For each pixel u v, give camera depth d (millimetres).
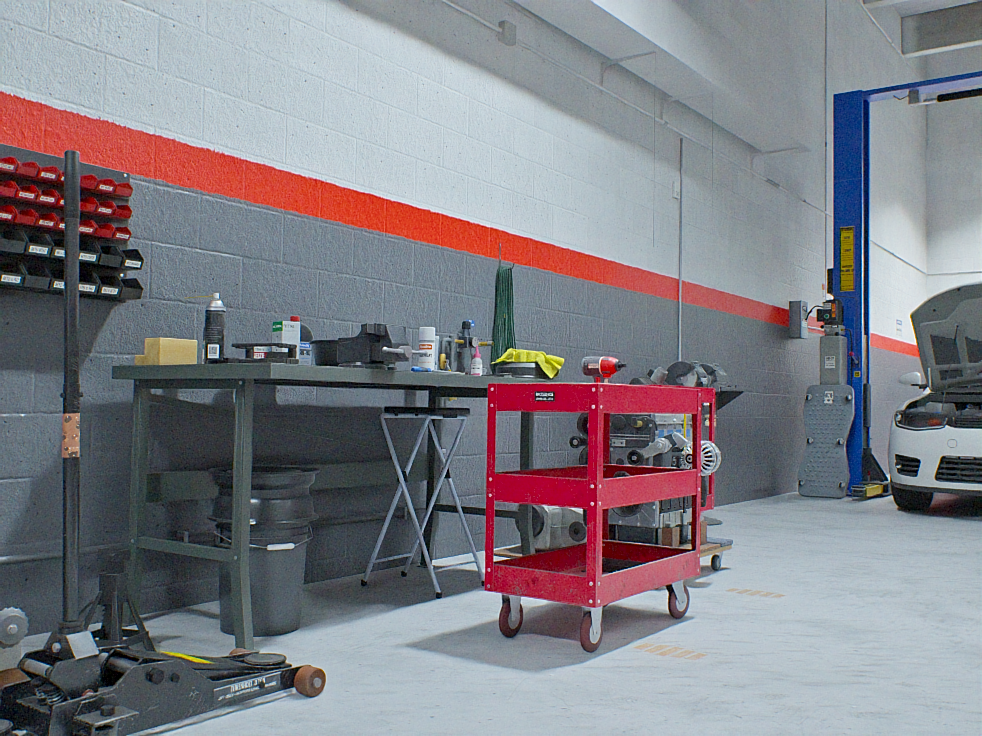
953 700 2511
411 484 4532
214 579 3606
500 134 5158
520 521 4158
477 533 4950
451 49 4819
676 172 6953
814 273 9540
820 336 9675
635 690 2555
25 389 3025
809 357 9382
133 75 3351
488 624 3302
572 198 5760
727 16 7777
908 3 12216
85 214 3191
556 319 5597
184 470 3504
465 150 4904
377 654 2879
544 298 5495
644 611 3558
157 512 3409
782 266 8777
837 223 8953
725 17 7742
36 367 3055
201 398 3568
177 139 3495
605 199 6091
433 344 3946
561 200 5658
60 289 2983
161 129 3441
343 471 4012
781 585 4138
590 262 5927
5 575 2966
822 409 8617
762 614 3540
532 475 3329
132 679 2096
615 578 2970
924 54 12601
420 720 2282
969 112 13508
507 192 5205
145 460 3210
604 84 6098
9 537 2978
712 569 4526
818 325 9626
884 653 2992
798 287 9137
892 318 12092
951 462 7165
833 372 8681
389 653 2893
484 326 5020
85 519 3185
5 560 2925
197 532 3547
